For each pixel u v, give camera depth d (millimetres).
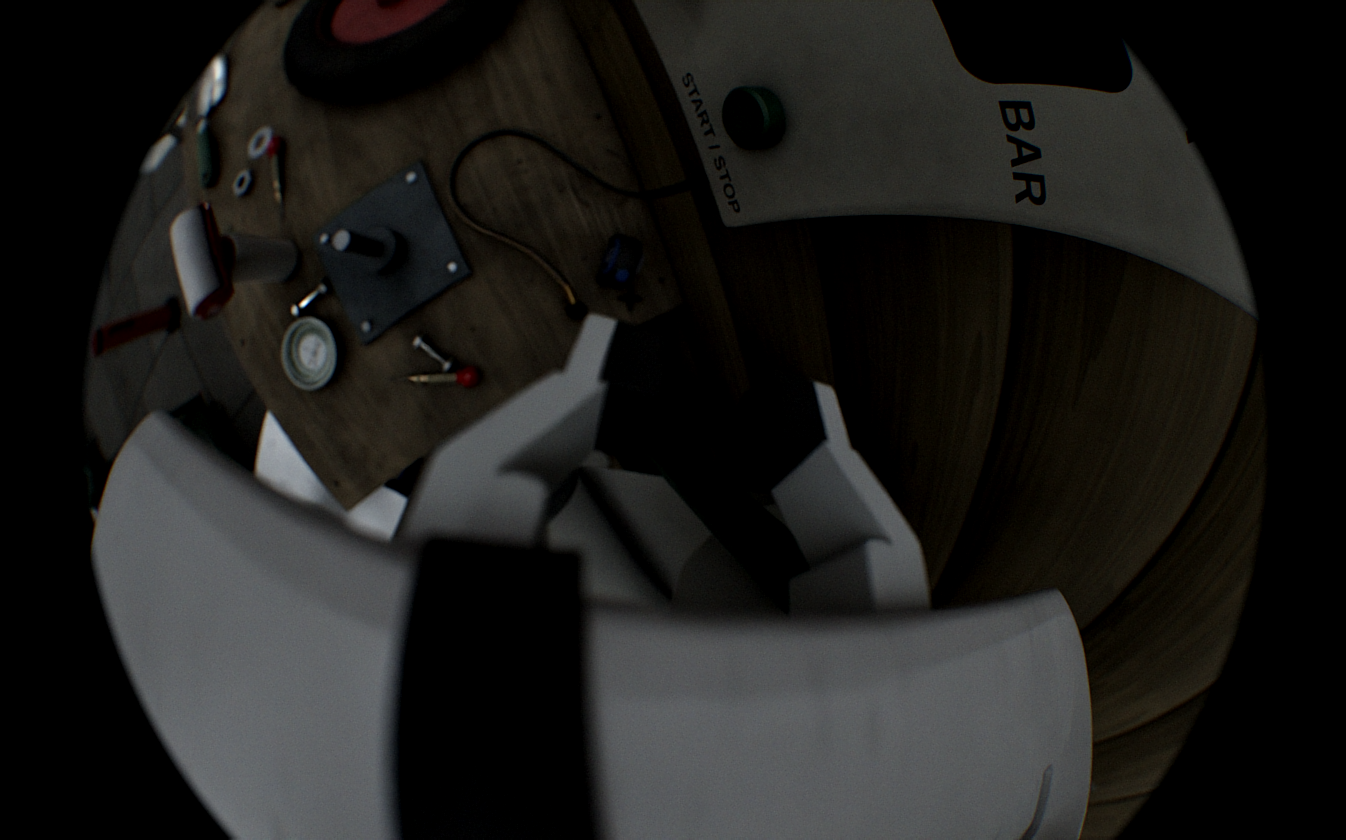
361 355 343
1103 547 111
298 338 276
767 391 62
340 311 306
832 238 239
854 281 246
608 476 527
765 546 239
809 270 283
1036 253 105
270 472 410
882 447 319
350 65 120
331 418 345
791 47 73
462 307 392
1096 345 92
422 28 140
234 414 669
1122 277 60
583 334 52
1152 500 69
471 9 154
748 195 152
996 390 175
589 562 515
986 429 195
